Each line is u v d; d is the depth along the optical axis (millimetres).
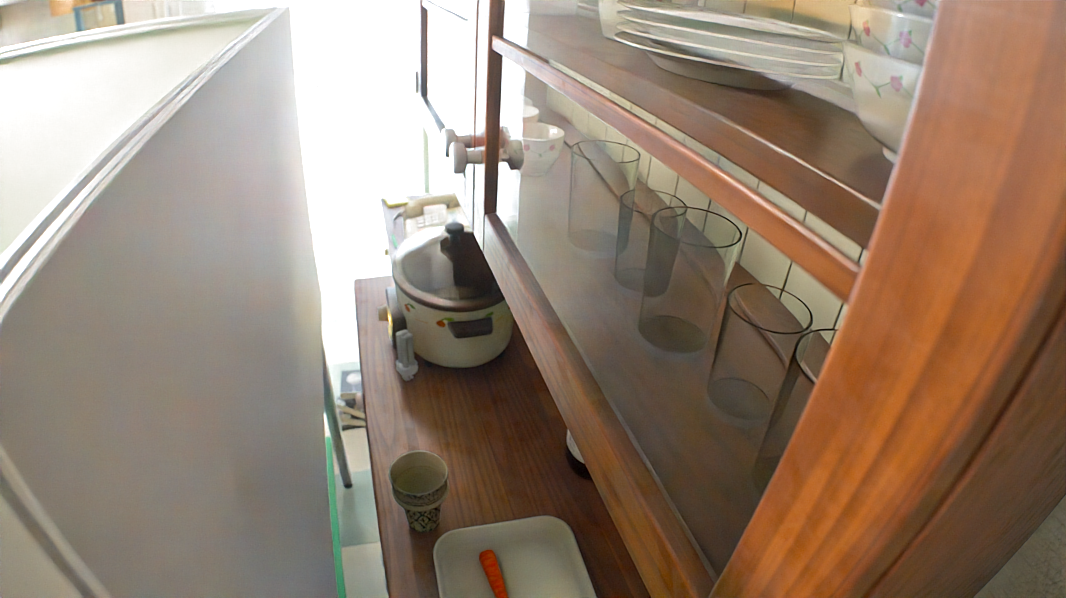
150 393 241
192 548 254
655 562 294
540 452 905
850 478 155
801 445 177
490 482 846
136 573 184
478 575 701
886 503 140
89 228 193
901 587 178
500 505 810
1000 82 97
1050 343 108
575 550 709
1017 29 90
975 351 112
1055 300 99
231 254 459
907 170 127
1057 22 80
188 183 343
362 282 1315
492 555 707
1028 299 98
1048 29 83
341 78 2920
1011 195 99
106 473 180
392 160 3262
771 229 188
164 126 296
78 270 181
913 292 130
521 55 439
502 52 492
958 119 110
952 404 119
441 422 950
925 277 126
